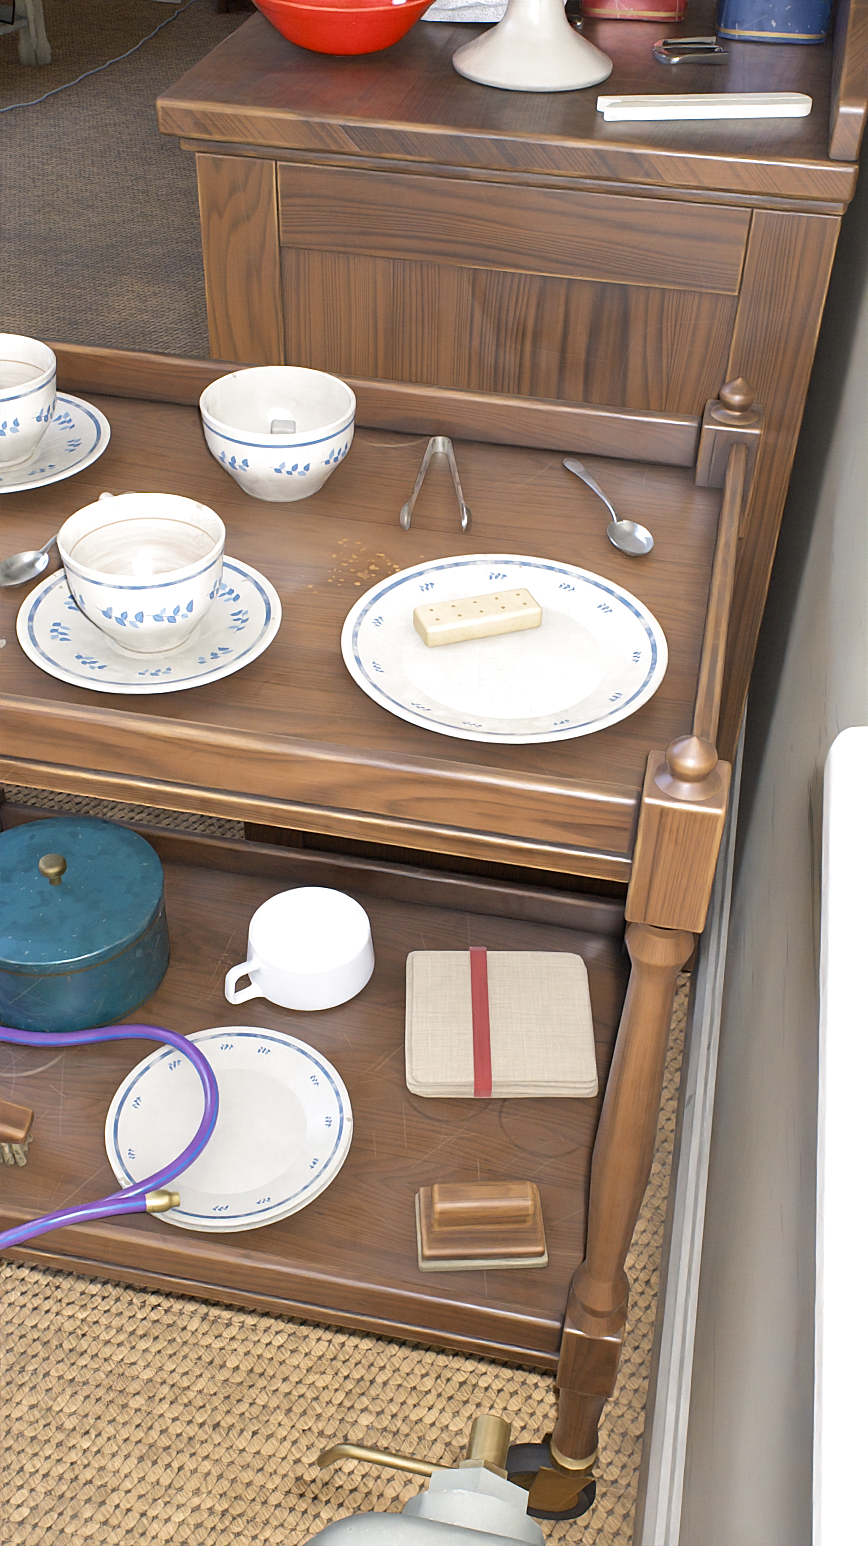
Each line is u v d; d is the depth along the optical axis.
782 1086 0.812
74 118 3.778
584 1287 0.990
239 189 1.110
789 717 1.128
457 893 1.356
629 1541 1.190
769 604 1.603
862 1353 0.336
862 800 0.478
